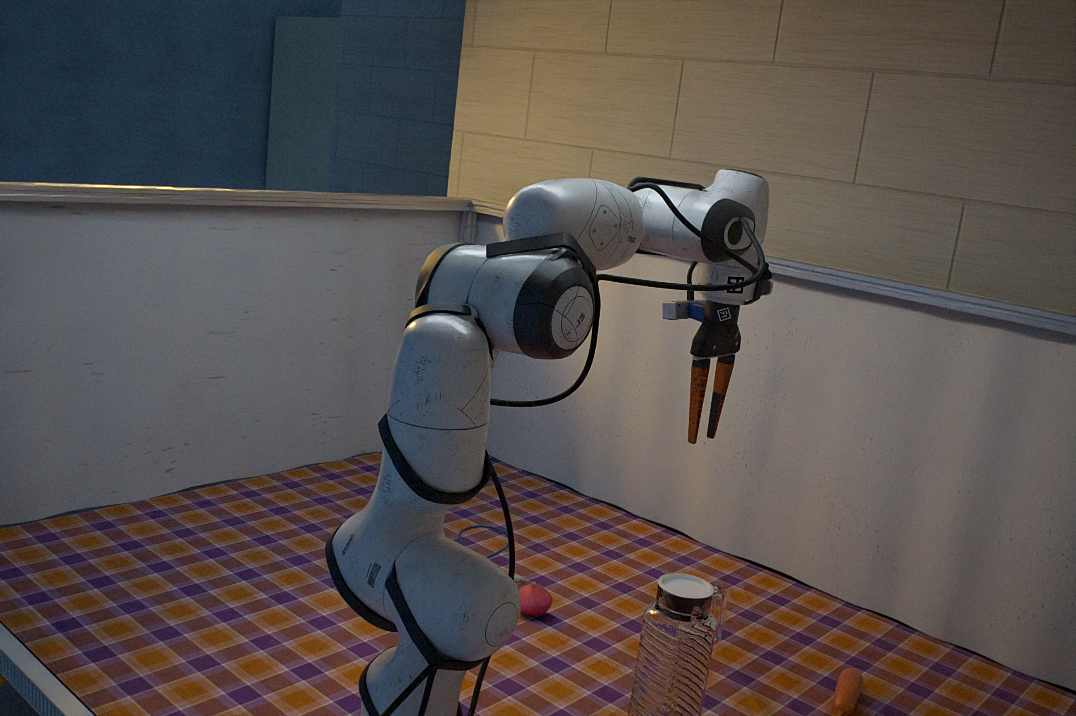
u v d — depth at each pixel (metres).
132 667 1.516
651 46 2.327
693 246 1.362
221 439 2.261
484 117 2.689
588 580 2.009
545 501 2.406
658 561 2.140
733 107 2.204
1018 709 1.702
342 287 2.403
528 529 2.227
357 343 2.486
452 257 1.127
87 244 1.923
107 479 2.069
